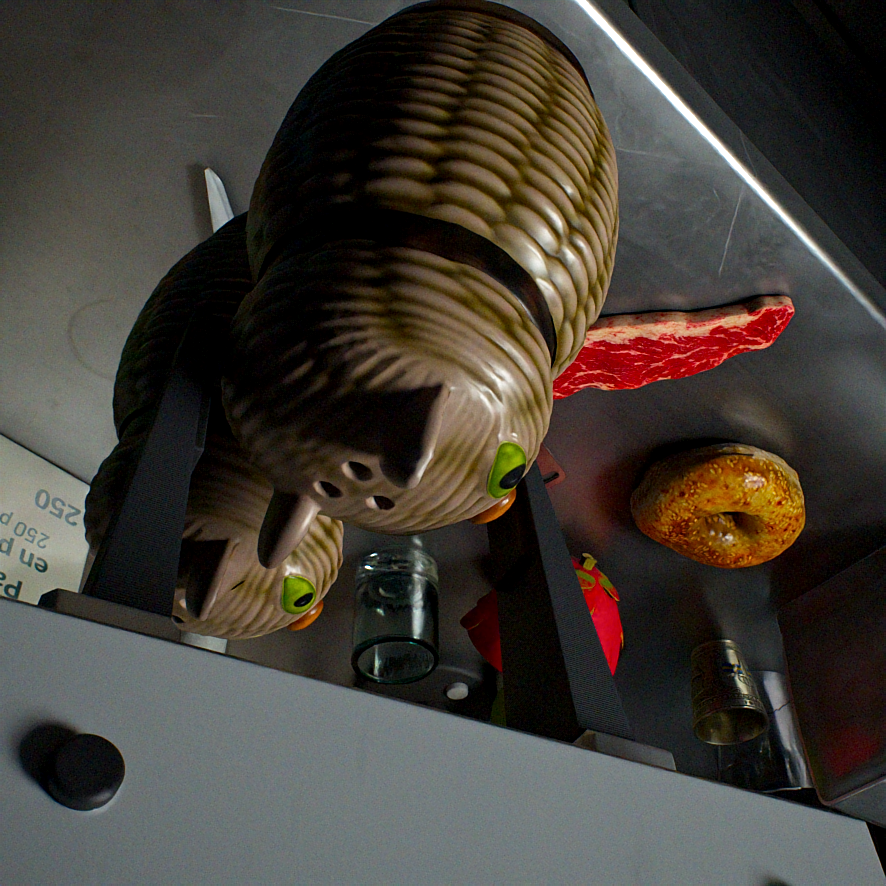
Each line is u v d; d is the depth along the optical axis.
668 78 0.441
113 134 0.447
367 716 0.107
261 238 0.180
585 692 0.157
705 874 0.115
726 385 0.560
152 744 0.093
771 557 0.616
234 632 0.224
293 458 0.165
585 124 0.183
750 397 0.566
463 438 0.158
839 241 0.540
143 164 0.458
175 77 0.430
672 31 0.617
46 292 0.506
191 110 0.440
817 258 0.502
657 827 0.116
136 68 0.427
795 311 0.525
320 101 0.176
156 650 0.100
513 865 0.103
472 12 0.191
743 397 0.566
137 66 0.426
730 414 0.575
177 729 0.095
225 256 0.231
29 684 0.091
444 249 0.161
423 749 0.107
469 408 0.156
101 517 0.212
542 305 0.171
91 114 0.441
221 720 0.098
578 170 0.178
